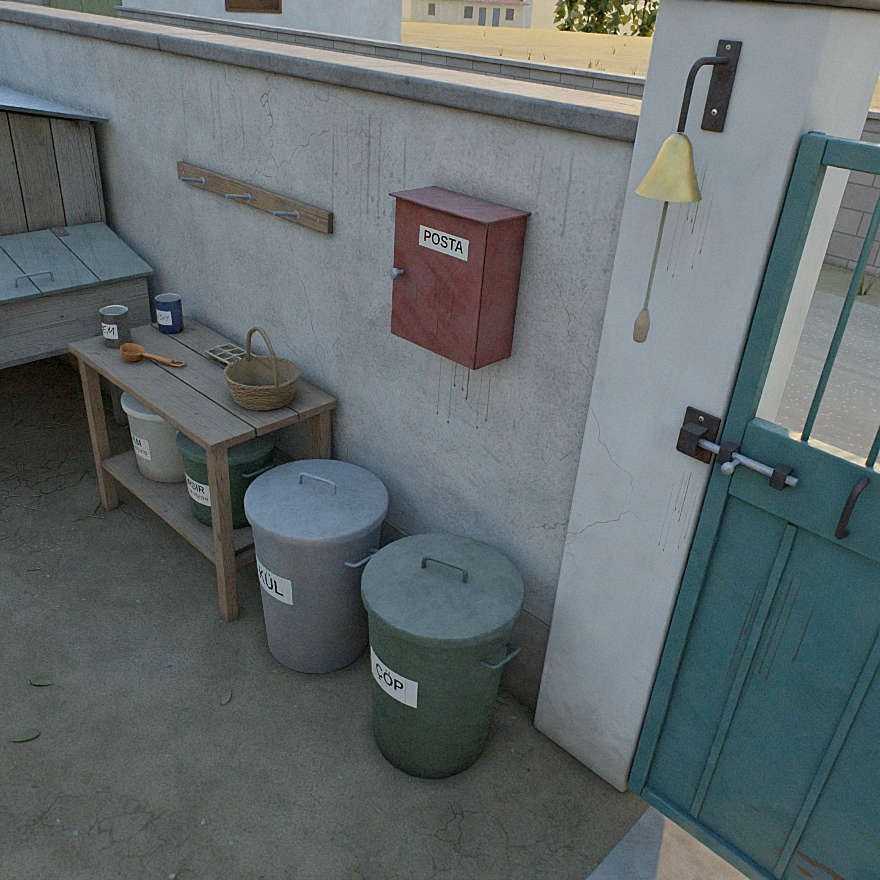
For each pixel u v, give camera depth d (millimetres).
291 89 2196
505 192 1794
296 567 2145
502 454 2062
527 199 1758
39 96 3329
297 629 2273
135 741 2120
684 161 1302
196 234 2788
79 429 3509
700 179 1421
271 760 2097
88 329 2896
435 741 1994
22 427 3489
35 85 3323
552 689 2136
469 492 2199
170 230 2907
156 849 1864
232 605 2514
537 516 2043
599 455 1776
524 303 1856
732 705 1731
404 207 1838
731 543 1615
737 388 1483
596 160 1610
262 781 2040
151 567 2737
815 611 1531
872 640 1469
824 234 1543
